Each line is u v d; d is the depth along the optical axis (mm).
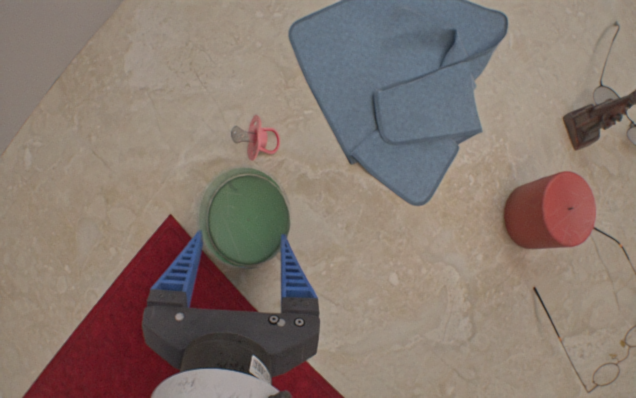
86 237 453
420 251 455
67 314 442
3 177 460
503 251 456
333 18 485
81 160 463
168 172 463
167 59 479
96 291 446
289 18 486
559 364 440
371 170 461
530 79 481
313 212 459
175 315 278
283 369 274
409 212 460
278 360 267
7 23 350
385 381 438
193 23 484
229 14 486
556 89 480
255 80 476
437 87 454
